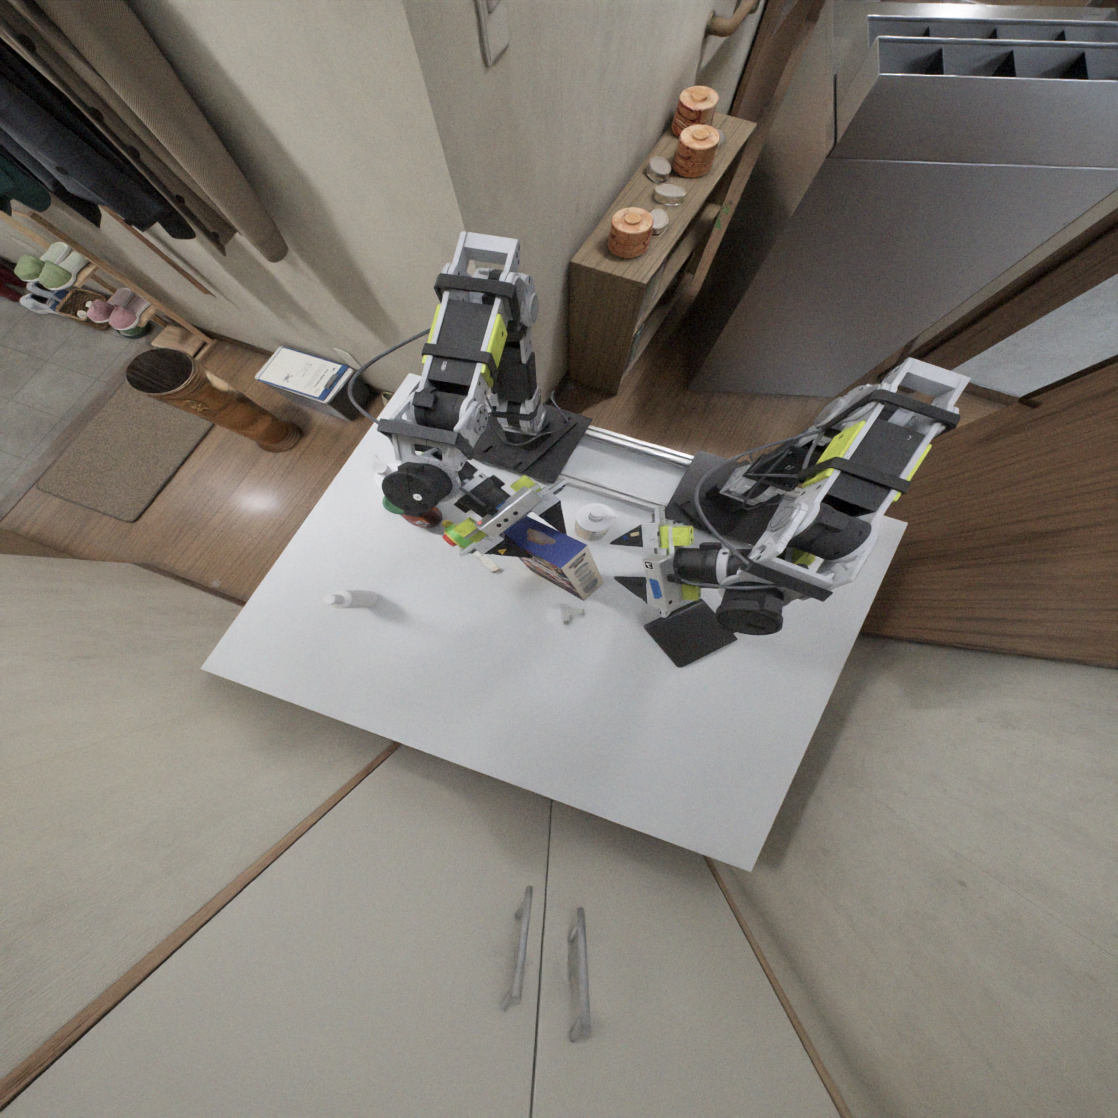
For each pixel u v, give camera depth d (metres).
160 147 0.646
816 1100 0.474
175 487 1.668
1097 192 0.833
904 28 0.737
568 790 0.761
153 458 1.684
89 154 0.738
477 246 0.393
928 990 0.515
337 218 0.792
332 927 0.469
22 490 1.672
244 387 1.744
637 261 1.109
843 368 1.489
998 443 0.884
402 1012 0.411
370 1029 0.388
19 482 1.678
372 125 0.582
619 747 0.773
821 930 0.674
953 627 0.728
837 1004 0.594
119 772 0.579
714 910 0.751
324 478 1.665
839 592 0.818
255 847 0.539
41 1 0.472
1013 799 0.547
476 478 0.465
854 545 0.330
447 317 0.399
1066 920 0.447
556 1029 0.448
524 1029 0.436
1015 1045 0.429
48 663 0.767
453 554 0.844
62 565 1.280
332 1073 0.348
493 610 0.822
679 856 0.892
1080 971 0.419
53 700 0.674
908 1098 0.477
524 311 0.454
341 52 0.504
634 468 0.871
